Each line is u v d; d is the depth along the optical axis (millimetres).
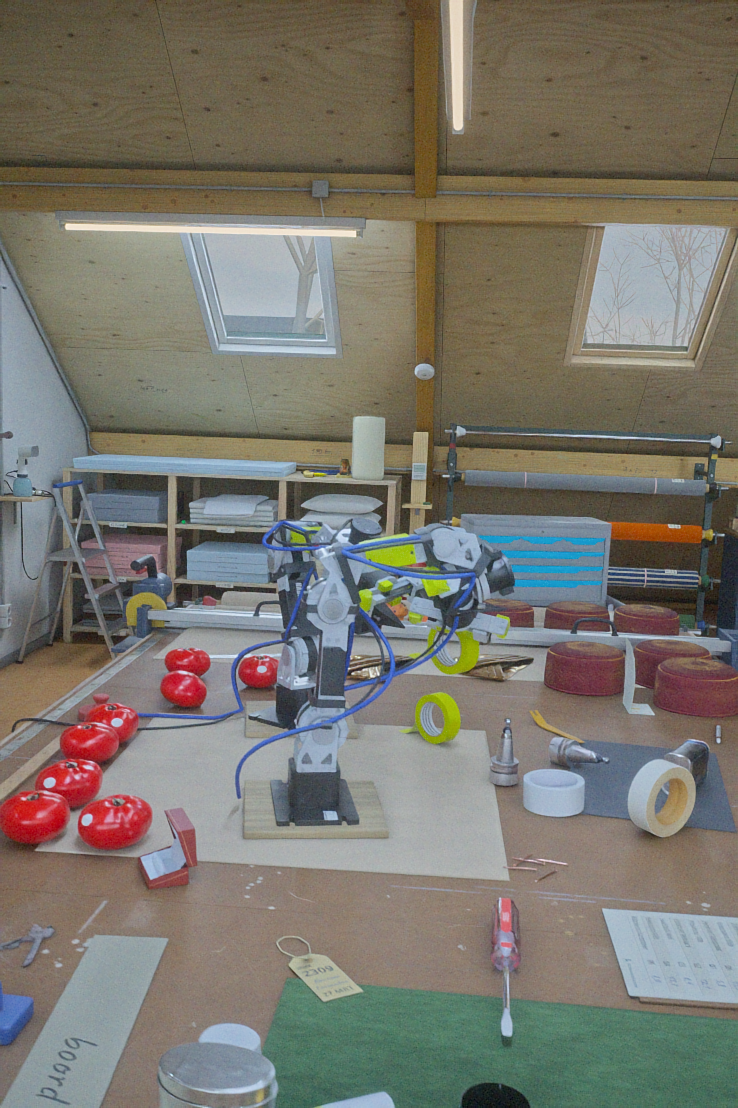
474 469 7048
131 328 6309
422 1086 1030
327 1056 1072
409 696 2427
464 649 1815
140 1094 1008
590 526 4542
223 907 1385
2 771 1849
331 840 1607
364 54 4569
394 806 1754
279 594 2180
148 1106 991
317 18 4439
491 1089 946
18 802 1538
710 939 1340
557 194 4985
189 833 1437
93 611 6714
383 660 1666
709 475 6571
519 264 5584
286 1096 1008
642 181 4964
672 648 2576
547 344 6123
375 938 1319
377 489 7664
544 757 2035
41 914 1348
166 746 2011
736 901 1458
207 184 5144
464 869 1524
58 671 6012
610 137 4837
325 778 1671
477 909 1406
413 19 4036
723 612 6821
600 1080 1050
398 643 2943
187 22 4506
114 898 1398
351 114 4846
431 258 5379
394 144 4973
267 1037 1100
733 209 4945
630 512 7650
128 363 6609
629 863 1569
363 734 2130
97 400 6985
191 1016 1138
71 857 1517
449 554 1643
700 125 4741
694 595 8692
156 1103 996
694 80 4546
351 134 4943
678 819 1683
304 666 2131
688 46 4409
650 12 4292
